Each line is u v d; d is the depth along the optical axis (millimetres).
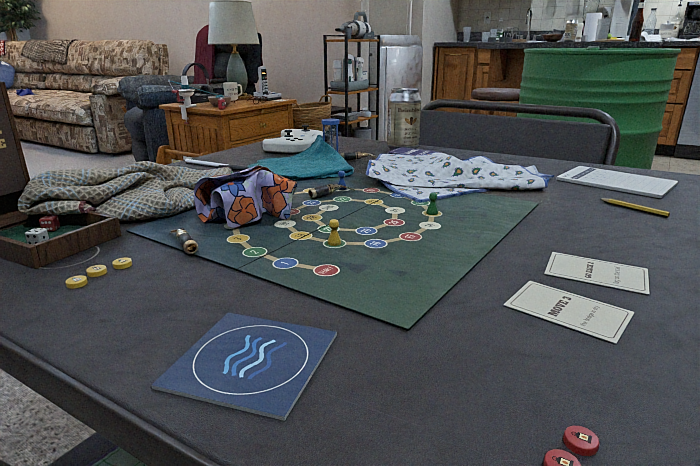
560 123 1017
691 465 255
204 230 572
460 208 642
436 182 721
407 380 321
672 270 471
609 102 1840
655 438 273
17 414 1291
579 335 368
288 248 520
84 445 600
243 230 571
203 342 357
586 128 989
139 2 4950
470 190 705
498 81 3299
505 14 4929
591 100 1858
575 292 431
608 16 4459
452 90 4873
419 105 953
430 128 1178
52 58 5148
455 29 5227
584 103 1871
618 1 4341
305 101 4210
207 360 337
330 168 809
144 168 679
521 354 346
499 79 3255
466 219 602
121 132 4189
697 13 3942
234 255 504
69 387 324
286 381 316
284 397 302
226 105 2620
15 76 5492
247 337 363
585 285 444
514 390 311
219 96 2604
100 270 467
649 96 1845
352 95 3935
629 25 4344
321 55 3974
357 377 324
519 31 4898
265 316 397
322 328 379
